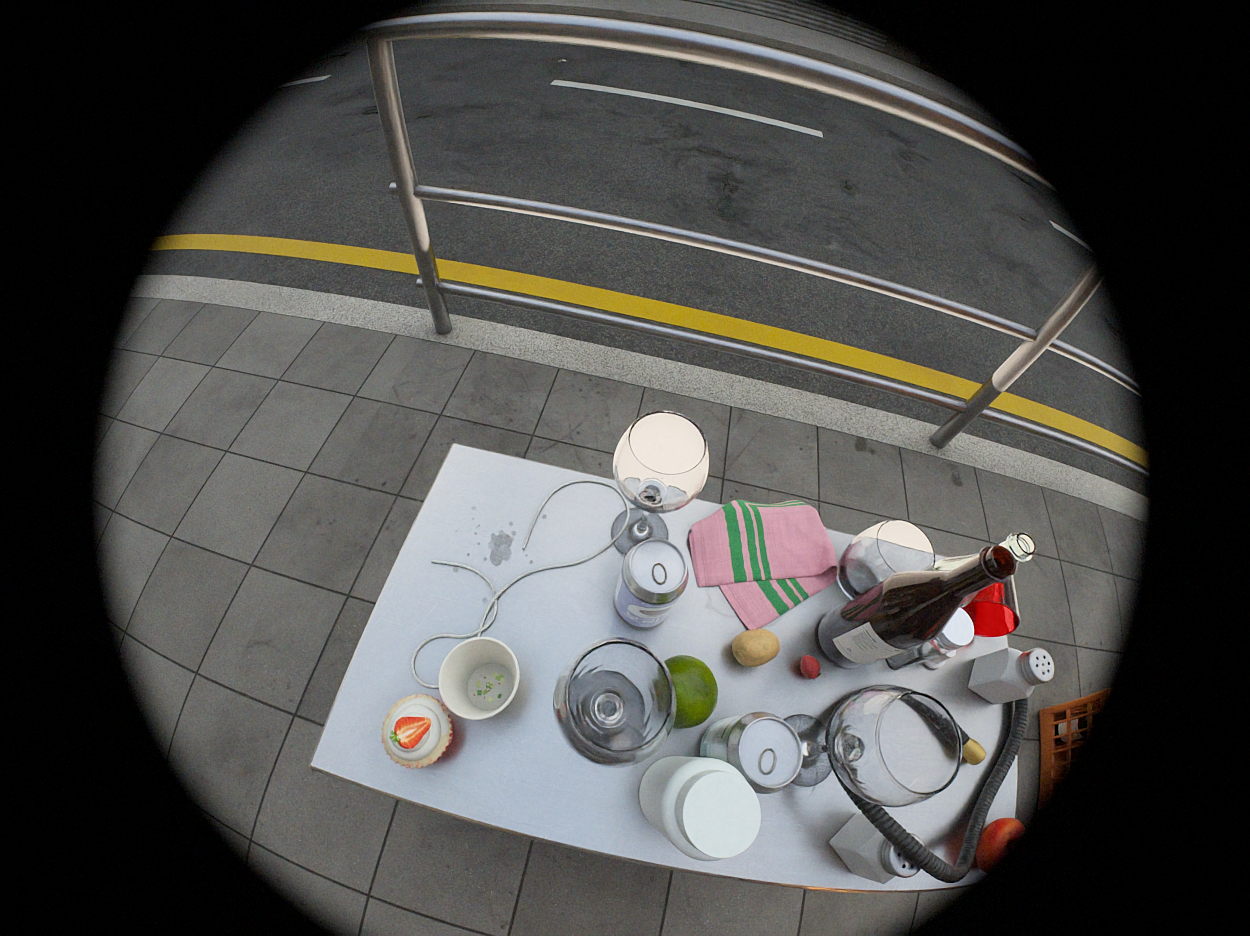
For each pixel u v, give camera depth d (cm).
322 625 106.6
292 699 97.4
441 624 50.6
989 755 47.7
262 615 105.9
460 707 41.9
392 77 91.2
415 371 149.4
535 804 42.7
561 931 80.8
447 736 41.7
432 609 51.4
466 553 55.1
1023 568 132.4
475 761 44.1
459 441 137.0
